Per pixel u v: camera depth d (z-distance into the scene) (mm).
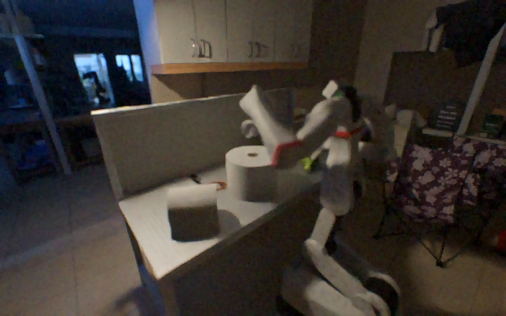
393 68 4054
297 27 2562
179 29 1767
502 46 3018
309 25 2676
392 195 2133
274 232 2163
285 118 2271
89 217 2455
